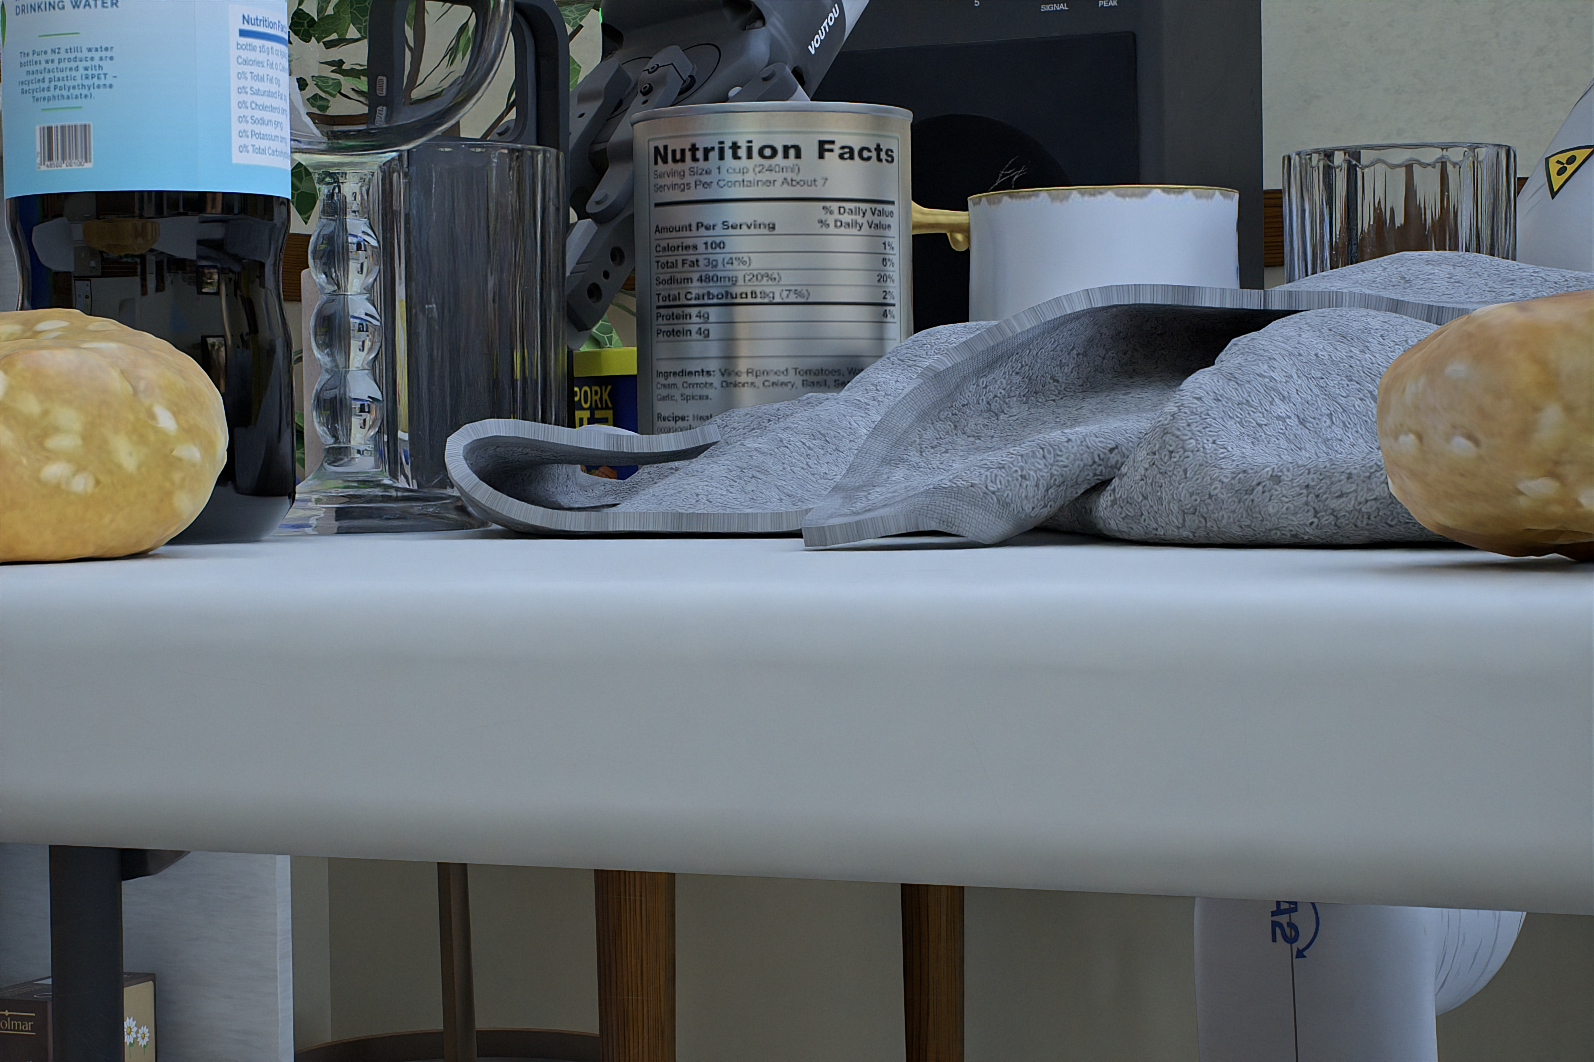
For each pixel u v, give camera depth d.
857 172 0.954
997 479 0.660
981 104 2.433
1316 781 0.475
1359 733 0.472
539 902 2.996
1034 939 2.795
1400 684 0.469
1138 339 0.753
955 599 0.503
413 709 0.538
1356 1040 1.172
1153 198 0.989
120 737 0.562
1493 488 0.511
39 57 0.761
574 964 2.983
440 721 0.536
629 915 2.255
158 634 0.560
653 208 0.965
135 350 0.678
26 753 0.571
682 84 1.081
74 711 0.566
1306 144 2.675
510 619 0.532
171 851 1.217
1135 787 0.486
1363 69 2.654
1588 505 0.500
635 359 1.044
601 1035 2.267
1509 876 0.465
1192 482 0.637
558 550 0.688
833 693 0.506
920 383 0.708
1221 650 0.481
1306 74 2.673
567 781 0.526
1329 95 2.666
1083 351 0.739
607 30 1.133
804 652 0.509
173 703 0.558
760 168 0.947
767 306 0.948
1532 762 0.461
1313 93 2.671
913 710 0.501
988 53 2.429
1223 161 2.508
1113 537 0.698
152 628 0.561
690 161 0.953
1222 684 0.480
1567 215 1.133
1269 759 0.477
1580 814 0.459
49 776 0.569
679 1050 2.940
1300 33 2.674
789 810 0.510
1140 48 2.389
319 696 0.545
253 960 2.526
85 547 0.658
